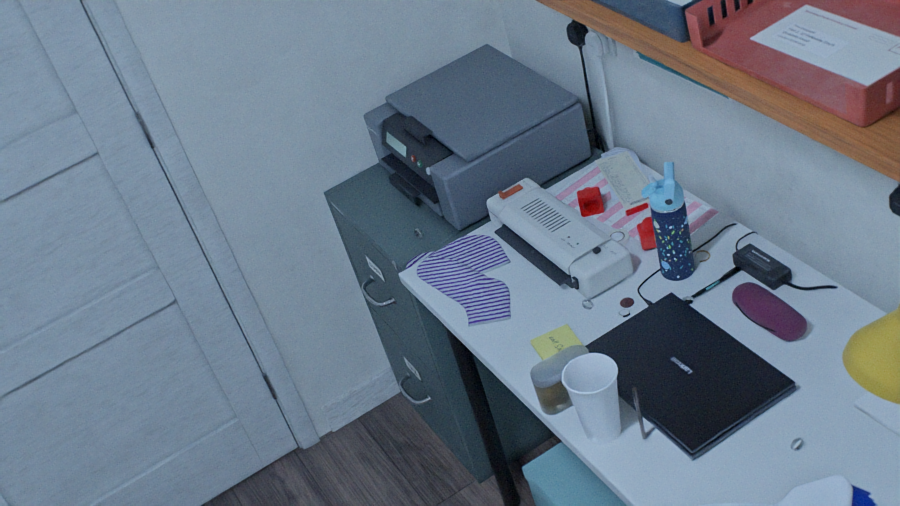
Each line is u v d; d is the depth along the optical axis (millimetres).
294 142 2672
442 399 2749
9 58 2277
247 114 2578
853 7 1631
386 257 2514
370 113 2671
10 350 2553
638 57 2331
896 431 1752
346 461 3039
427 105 2604
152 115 2451
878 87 1389
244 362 2892
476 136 2454
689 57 1644
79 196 2484
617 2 1812
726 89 1585
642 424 1848
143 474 2898
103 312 2626
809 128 1466
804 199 2077
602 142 2618
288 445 3092
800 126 1481
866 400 1810
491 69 2657
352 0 2580
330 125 2700
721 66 1605
